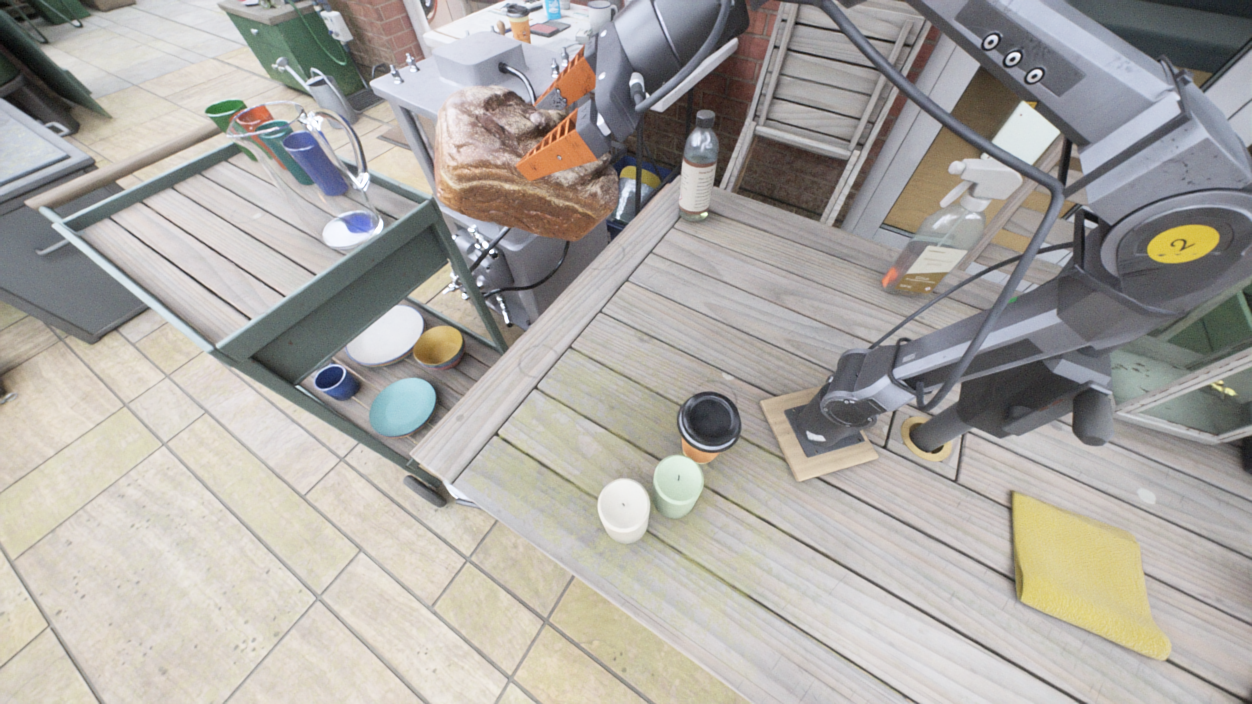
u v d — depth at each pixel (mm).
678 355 662
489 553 1160
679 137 1895
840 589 473
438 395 1183
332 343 747
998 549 497
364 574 1129
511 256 1232
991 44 203
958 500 531
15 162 1313
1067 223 858
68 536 1179
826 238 827
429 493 1129
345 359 1254
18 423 1386
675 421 594
